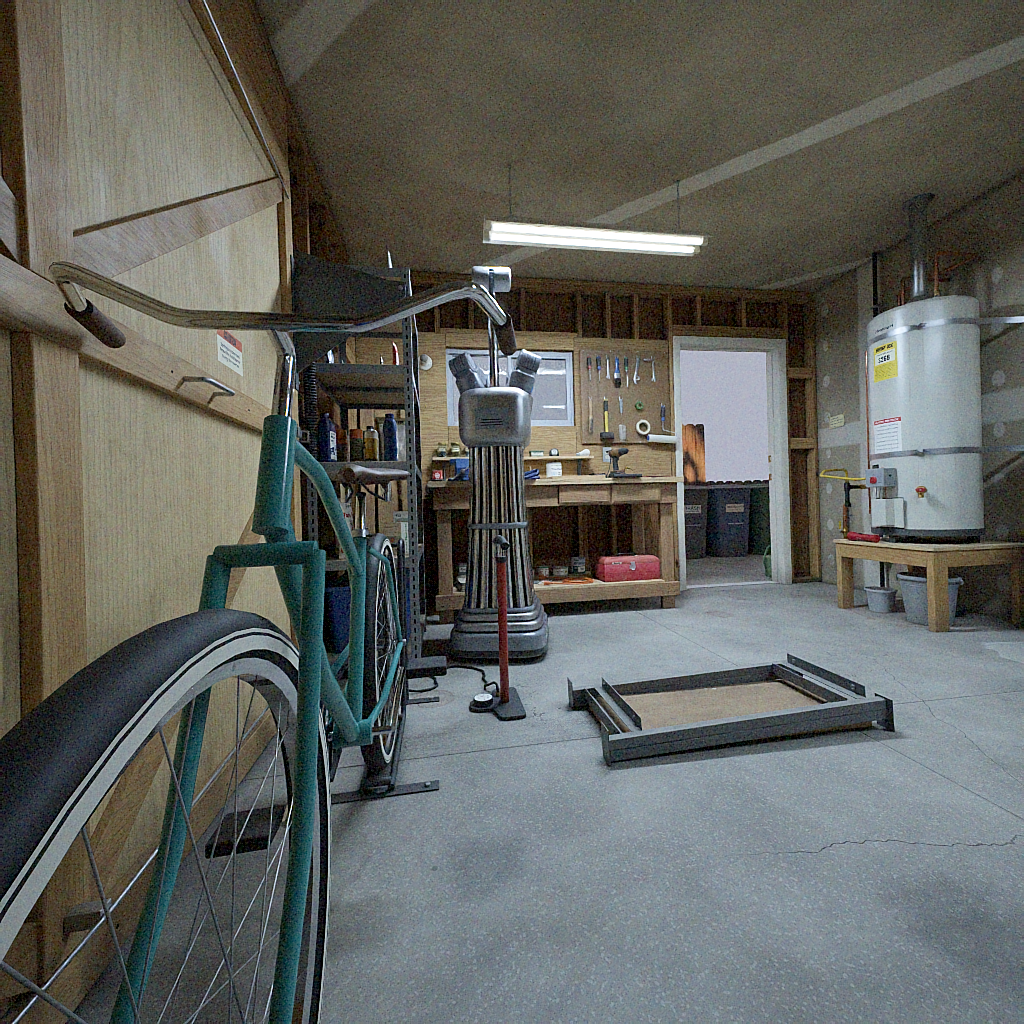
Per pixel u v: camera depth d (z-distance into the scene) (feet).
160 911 1.296
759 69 6.482
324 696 2.460
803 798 3.864
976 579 9.667
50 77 2.349
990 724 5.034
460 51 6.089
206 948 2.707
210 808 3.664
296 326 1.861
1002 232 9.109
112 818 2.645
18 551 2.163
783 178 8.674
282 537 1.803
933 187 9.110
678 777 4.186
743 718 4.706
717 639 8.226
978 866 3.150
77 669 2.378
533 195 8.903
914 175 8.746
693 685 5.892
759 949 2.600
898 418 9.148
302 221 7.333
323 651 2.253
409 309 1.969
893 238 10.846
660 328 13.006
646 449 12.608
